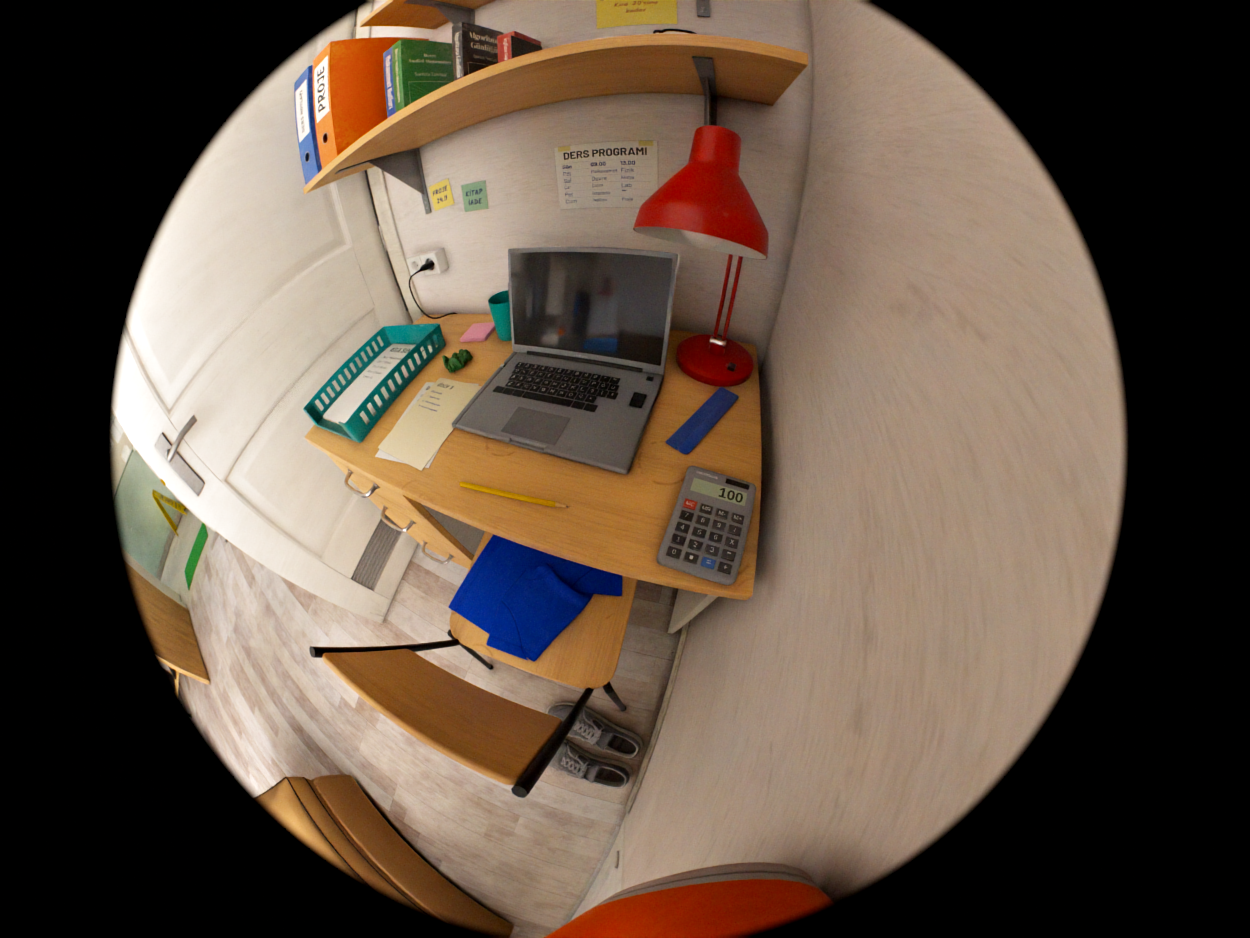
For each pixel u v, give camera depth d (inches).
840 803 2.31
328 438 20.45
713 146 7.72
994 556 2.33
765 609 13.51
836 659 6.23
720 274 22.88
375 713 24.99
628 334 21.54
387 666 10.96
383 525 36.72
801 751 5.13
